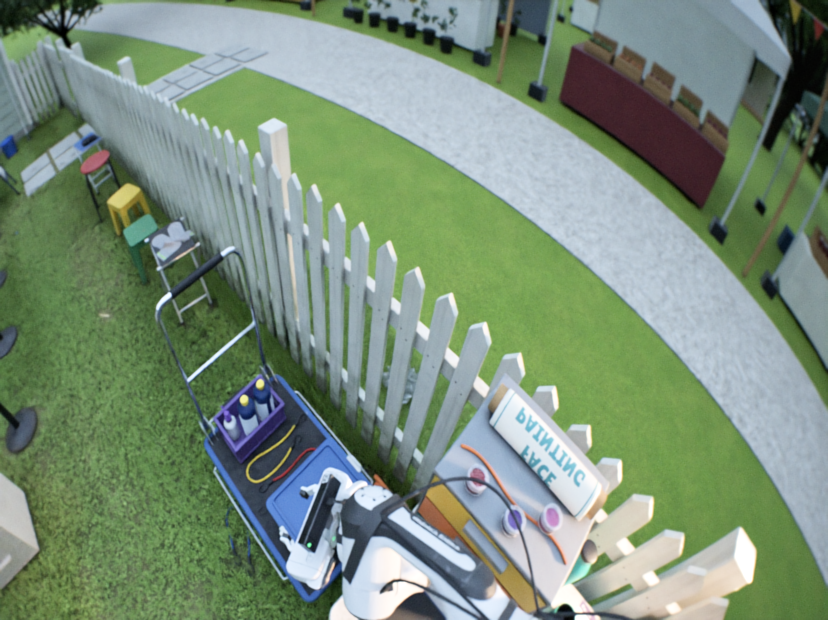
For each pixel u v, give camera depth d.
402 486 1.850
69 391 2.354
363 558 0.540
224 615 1.686
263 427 1.789
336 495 0.715
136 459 2.085
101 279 2.837
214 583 1.756
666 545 0.666
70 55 3.146
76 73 3.297
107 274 2.847
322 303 1.617
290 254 1.827
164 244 2.169
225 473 1.801
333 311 1.568
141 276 2.674
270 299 2.104
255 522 1.684
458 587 0.428
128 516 1.934
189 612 1.698
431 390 1.274
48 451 2.142
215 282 2.637
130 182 3.420
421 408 1.380
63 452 2.120
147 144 2.500
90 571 1.806
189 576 1.778
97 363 2.436
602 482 0.680
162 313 2.571
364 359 2.235
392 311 1.270
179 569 1.793
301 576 0.705
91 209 3.348
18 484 2.066
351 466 1.558
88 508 1.955
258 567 1.778
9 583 1.781
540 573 0.622
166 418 2.184
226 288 2.536
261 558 1.797
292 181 1.316
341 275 1.384
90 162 2.948
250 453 1.816
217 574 1.775
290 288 1.797
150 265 2.833
